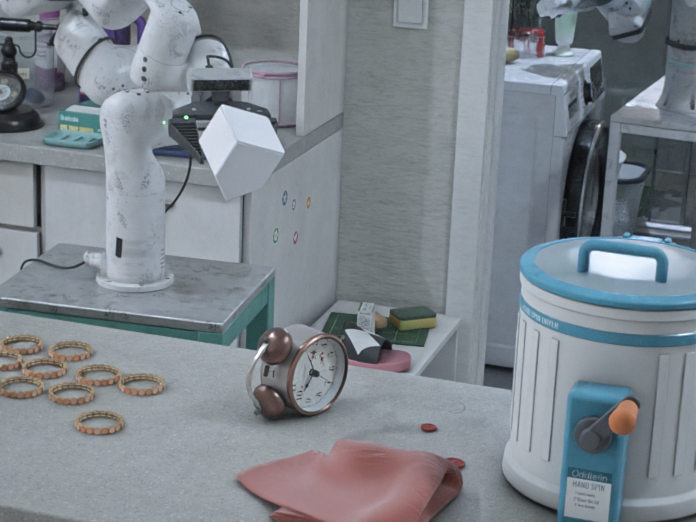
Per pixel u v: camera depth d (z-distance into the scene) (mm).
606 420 1947
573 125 4951
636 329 1982
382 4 4041
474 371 4240
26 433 2240
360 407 2371
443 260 4164
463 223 4107
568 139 4929
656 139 6430
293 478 2117
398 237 4184
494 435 2298
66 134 3772
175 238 3664
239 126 2384
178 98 2774
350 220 4211
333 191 4140
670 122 4342
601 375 2006
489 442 2275
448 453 2235
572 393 1977
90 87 2796
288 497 2056
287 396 2299
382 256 4210
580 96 5058
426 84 4059
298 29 4122
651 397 2007
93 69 2793
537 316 2048
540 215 4945
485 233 4156
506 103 4888
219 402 2368
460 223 4109
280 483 2102
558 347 2028
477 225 4097
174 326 2689
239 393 2402
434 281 4185
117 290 2796
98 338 2587
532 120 4881
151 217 2783
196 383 2431
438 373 4196
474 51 3986
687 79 4437
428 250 4169
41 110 4016
